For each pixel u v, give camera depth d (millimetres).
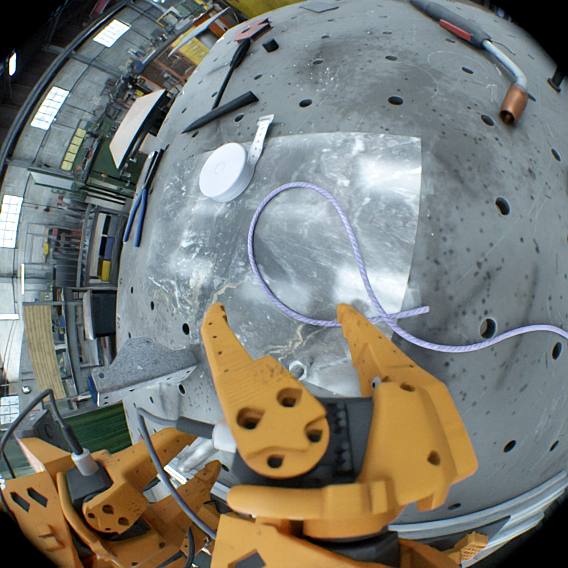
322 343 155
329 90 149
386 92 121
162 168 293
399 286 129
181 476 226
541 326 62
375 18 97
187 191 244
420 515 87
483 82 59
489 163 84
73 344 1728
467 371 99
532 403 57
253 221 183
